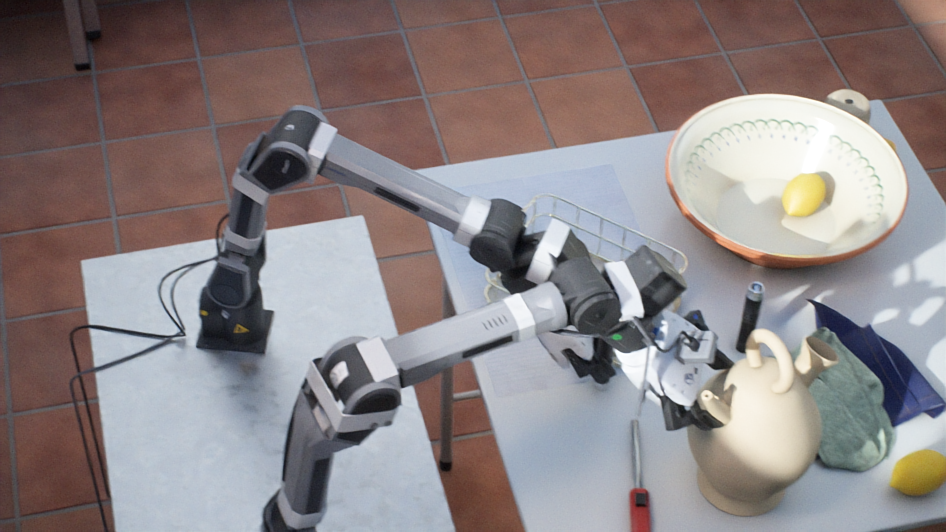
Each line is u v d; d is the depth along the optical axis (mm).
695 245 2501
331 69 3868
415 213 2078
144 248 3461
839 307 2422
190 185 3592
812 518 2167
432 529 2152
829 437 2233
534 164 2614
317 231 2515
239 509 2166
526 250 2112
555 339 2165
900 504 2186
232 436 2247
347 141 2068
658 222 2533
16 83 3810
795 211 2505
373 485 2197
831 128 2556
